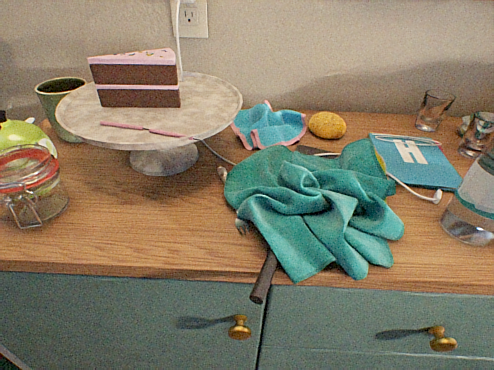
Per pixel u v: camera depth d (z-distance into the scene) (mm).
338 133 552
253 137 523
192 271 333
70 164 477
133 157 483
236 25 565
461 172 492
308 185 408
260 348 472
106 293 372
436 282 327
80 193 422
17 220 347
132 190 430
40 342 485
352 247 352
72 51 609
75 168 469
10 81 656
